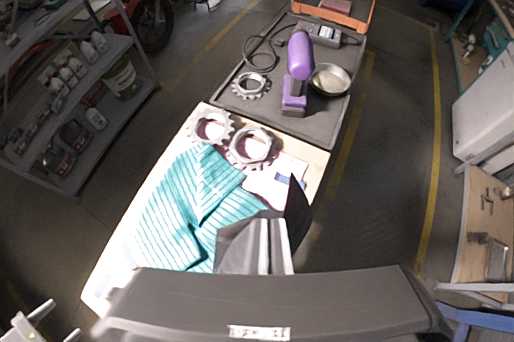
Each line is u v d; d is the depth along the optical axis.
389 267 0.061
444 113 1.639
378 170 1.458
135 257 0.476
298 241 0.184
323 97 0.718
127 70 1.512
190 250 0.464
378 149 1.523
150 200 0.502
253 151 0.564
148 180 0.552
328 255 1.263
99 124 1.553
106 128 1.608
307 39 0.507
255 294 0.058
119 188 1.504
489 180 1.168
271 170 0.542
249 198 0.495
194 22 2.286
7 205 1.491
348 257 1.248
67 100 1.147
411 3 2.513
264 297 0.056
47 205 1.475
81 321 1.124
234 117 0.614
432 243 1.222
